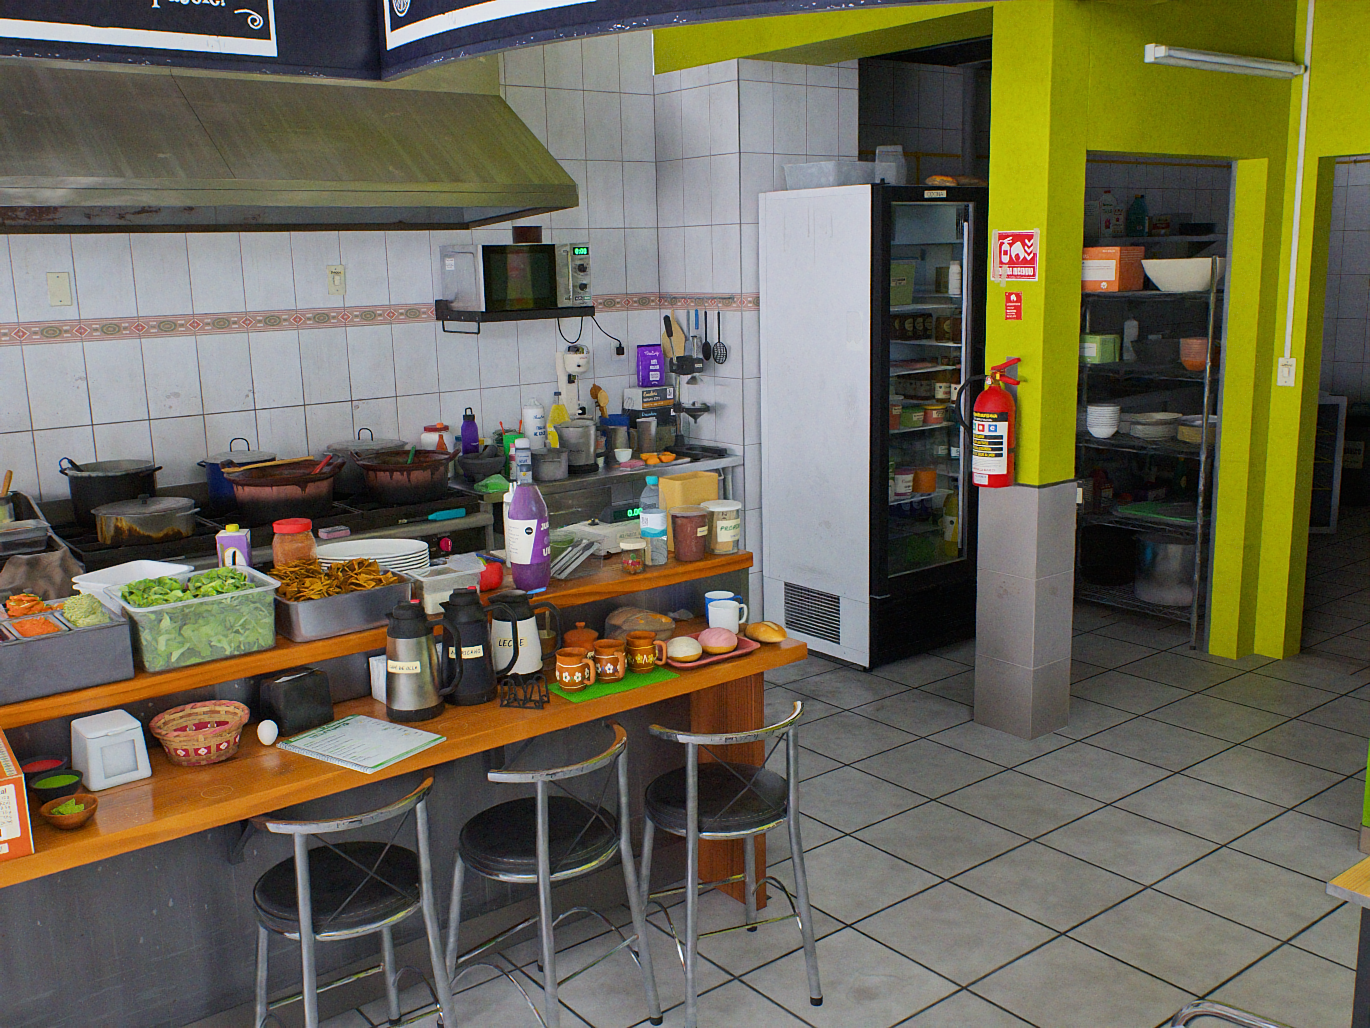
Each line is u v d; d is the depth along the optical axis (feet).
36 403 15.049
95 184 12.473
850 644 18.479
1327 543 25.603
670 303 20.141
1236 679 17.819
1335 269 29.748
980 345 18.355
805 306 18.217
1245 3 16.400
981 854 12.880
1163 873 12.402
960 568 18.910
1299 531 18.382
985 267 18.297
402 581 10.383
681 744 12.239
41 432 15.125
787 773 10.103
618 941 11.417
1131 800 14.041
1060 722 16.112
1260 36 16.720
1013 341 15.149
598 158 19.279
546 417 19.368
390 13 11.052
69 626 8.787
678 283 19.914
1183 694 17.282
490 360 18.646
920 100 23.277
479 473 17.174
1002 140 14.869
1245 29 16.484
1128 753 15.333
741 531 19.574
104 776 8.502
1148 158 27.786
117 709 8.980
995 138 14.941
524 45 9.741
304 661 9.677
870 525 17.860
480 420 18.685
